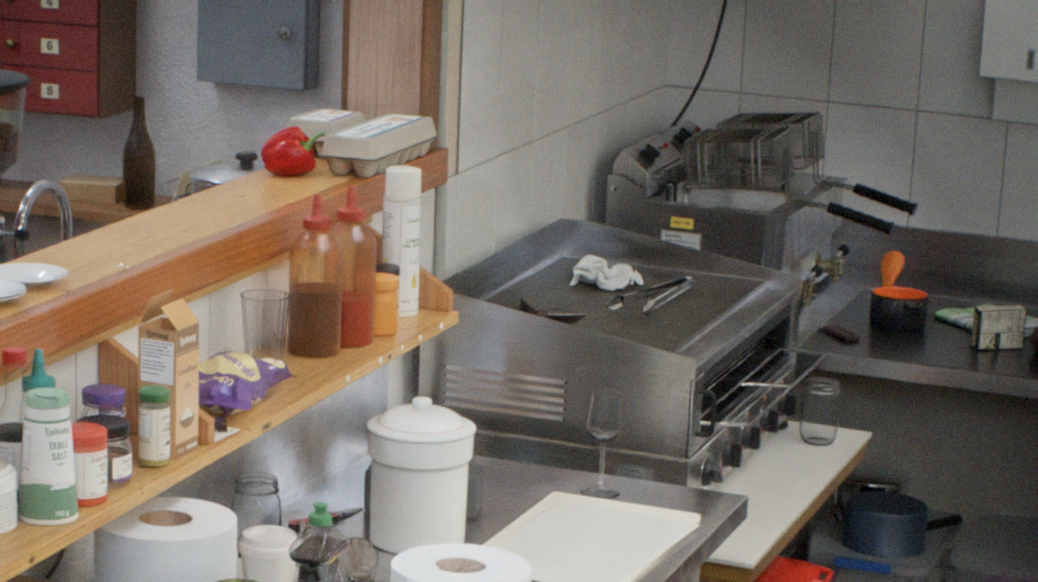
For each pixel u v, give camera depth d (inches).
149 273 151.96
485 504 175.74
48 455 133.29
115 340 149.82
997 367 215.58
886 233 223.87
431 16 188.07
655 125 245.73
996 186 236.75
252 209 169.33
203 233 161.74
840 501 239.67
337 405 179.63
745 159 223.51
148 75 268.07
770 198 232.22
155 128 269.51
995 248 237.07
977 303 238.09
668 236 226.31
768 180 236.84
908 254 240.48
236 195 173.71
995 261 237.42
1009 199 236.62
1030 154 234.66
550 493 178.51
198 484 161.05
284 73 258.09
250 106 264.53
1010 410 242.51
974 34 233.54
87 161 273.79
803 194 231.62
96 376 150.22
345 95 192.43
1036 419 241.76
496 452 193.08
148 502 147.35
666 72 246.08
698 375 186.05
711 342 195.01
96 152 273.05
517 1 205.58
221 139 266.89
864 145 240.56
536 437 191.43
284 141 179.37
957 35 234.18
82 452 136.41
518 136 210.56
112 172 272.99
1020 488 244.27
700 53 244.23
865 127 240.03
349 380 165.25
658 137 234.77
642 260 216.89
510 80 206.84
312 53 258.36
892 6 235.77
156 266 152.72
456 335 191.64
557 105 218.40
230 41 259.40
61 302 143.25
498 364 190.99
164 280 153.89
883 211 241.65
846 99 239.98
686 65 245.10
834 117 240.92
